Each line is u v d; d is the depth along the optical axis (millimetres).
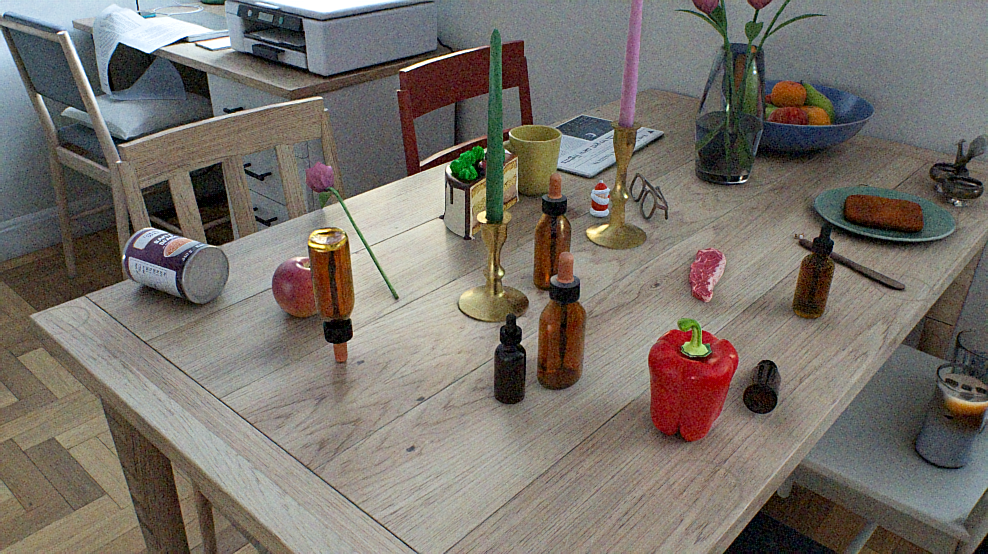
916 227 1173
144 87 2493
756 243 1168
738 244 1165
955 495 1133
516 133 1317
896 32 1519
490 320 974
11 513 1709
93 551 1620
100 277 2622
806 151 1501
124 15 2467
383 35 2065
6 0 2487
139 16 2475
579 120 1642
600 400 841
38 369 2170
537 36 2098
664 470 748
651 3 1843
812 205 1290
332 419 811
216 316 984
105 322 971
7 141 2620
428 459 760
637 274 1084
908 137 1570
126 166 1220
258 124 1384
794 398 845
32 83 2316
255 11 2073
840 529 1679
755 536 1064
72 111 2398
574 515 698
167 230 2936
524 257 1126
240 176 1390
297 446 775
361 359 905
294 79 1981
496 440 784
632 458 762
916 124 1552
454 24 2284
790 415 820
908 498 1127
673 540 673
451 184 1166
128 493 1762
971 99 1474
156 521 1130
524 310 993
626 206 1283
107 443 1907
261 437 786
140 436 1061
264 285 1053
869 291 1045
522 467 751
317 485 729
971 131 1492
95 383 884
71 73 2107
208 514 1551
